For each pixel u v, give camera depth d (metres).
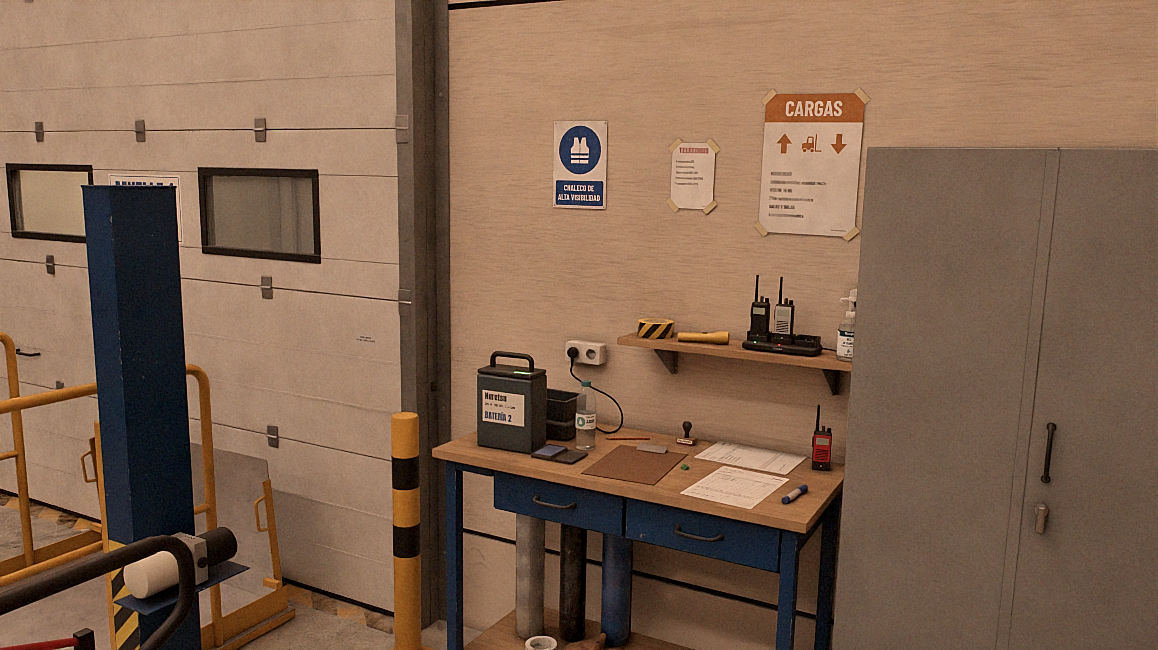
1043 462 2.138
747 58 2.786
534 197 3.221
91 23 4.096
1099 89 2.355
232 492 3.710
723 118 2.849
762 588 3.008
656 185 2.990
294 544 3.930
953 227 2.162
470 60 3.270
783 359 2.657
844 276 2.736
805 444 2.868
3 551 4.278
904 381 2.266
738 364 2.939
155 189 2.738
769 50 2.750
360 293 3.546
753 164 2.823
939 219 2.174
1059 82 2.396
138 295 2.723
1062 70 2.389
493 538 3.539
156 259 2.764
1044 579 2.173
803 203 2.762
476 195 3.339
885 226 2.236
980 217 2.130
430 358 3.491
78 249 4.375
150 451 2.811
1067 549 2.140
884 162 2.216
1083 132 2.386
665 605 3.196
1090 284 2.040
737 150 2.841
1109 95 2.346
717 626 3.109
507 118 3.229
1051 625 2.180
